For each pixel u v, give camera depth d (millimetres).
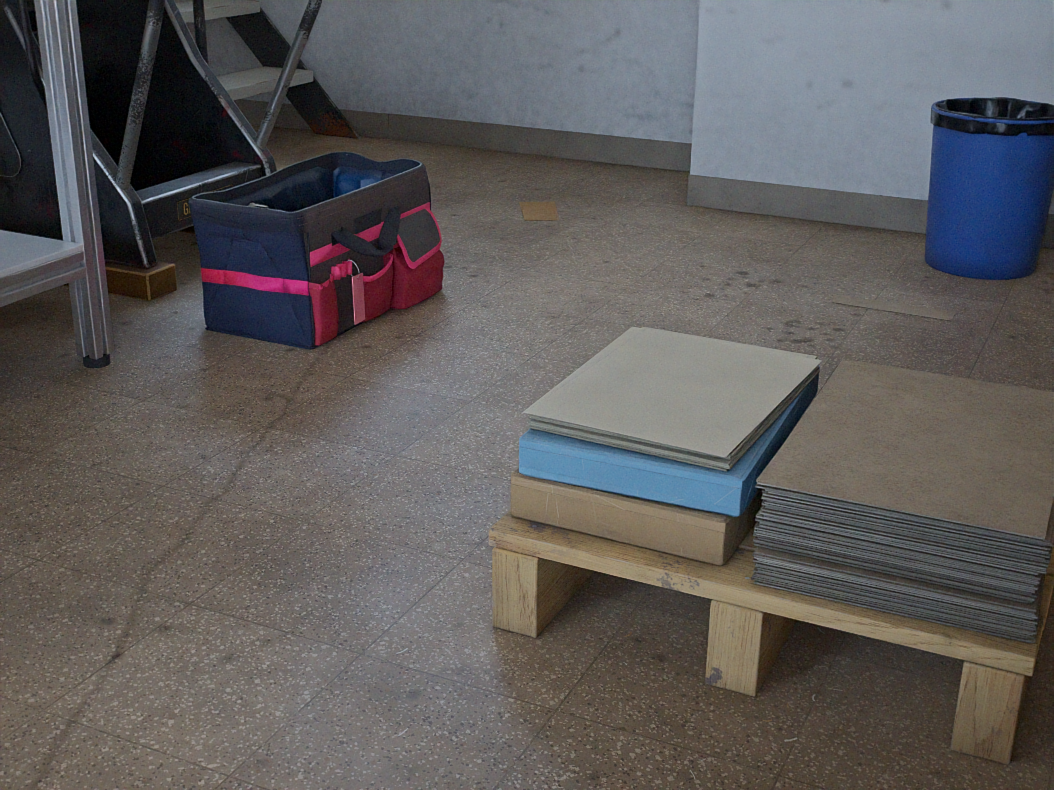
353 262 2600
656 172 3981
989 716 1369
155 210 2838
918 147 3294
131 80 3236
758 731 1431
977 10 3132
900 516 1376
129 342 2551
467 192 3720
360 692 1490
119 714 1448
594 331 2636
